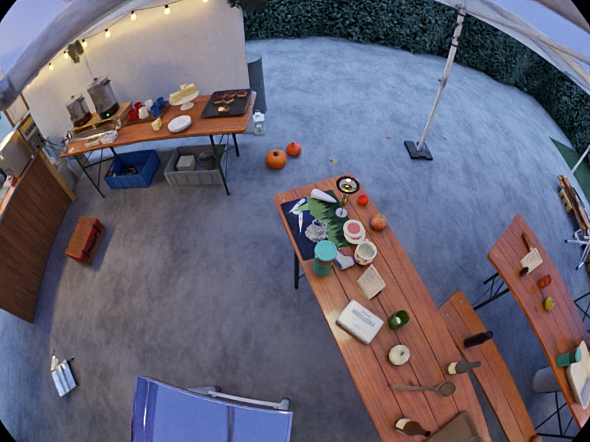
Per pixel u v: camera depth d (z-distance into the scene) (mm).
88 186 2539
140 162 2649
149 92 2176
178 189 2437
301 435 1268
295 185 2434
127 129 1849
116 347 1542
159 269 1954
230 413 724
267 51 4601
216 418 708
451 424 678
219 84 2195
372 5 3924
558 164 2942
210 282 1905
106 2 114
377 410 786
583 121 2875
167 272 1942
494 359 1057
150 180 2485
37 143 1516
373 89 3574
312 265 1159
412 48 4905
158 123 1762
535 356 1309
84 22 122
